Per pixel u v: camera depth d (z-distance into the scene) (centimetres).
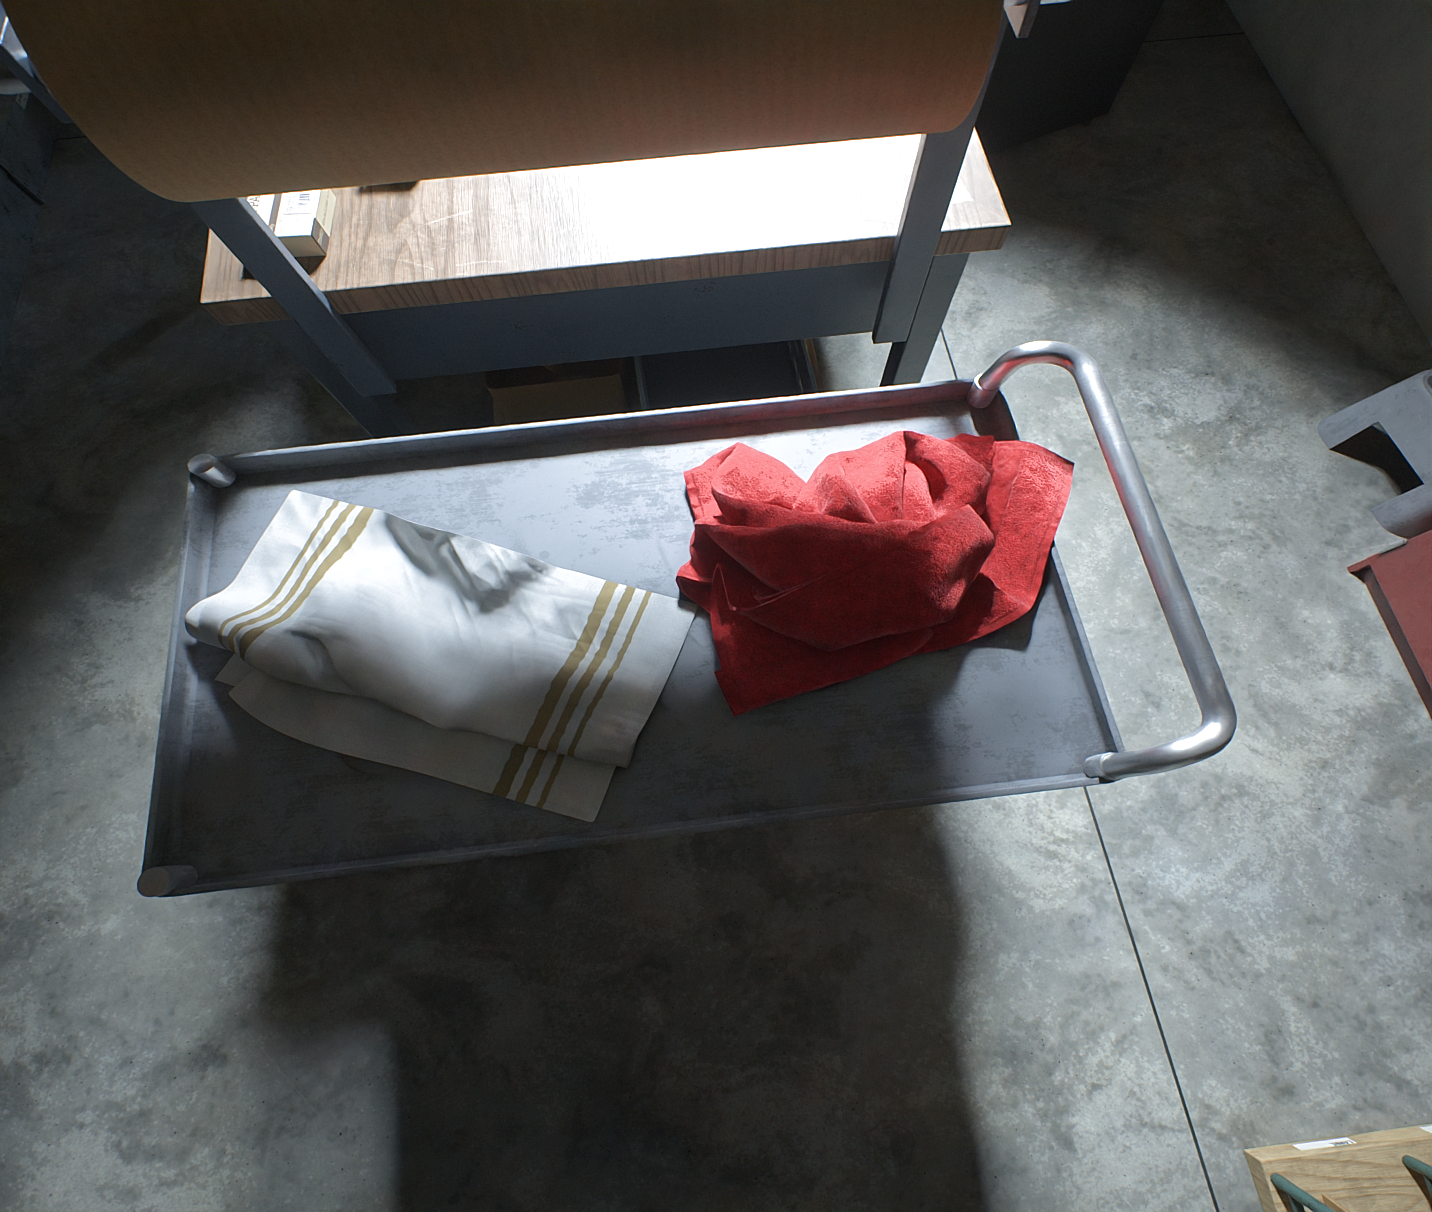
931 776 61.2
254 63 39.7
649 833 57.7
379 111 42.4
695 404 145.1
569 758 61.8
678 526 69.4
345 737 62.1
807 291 86.5
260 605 65.8
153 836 58.1
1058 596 65.8
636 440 72.8
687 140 47.2
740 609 62.2
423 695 62.1
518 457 72.2
